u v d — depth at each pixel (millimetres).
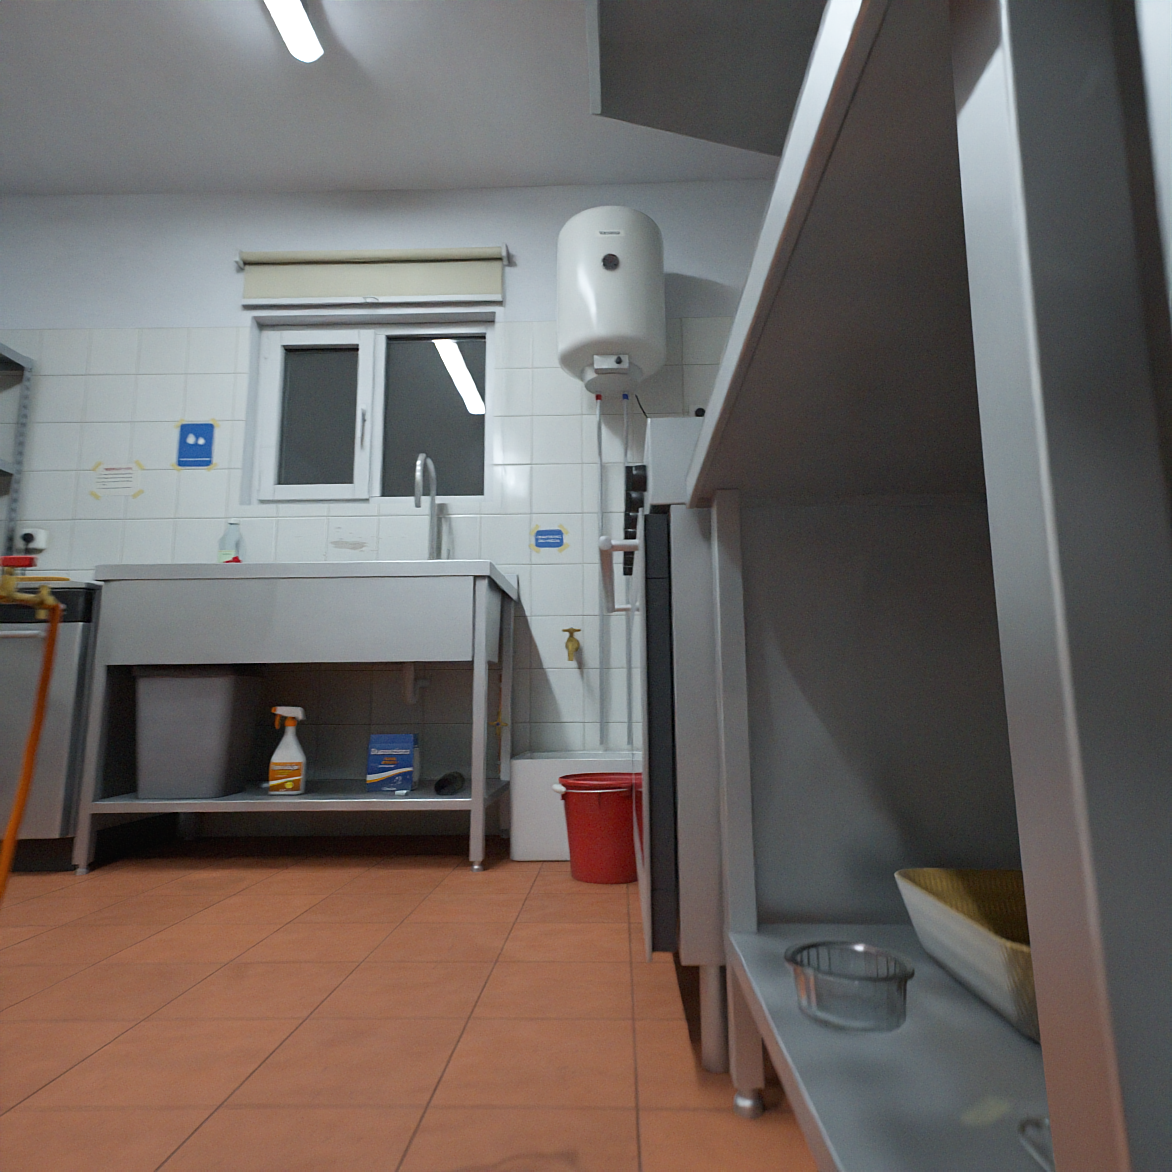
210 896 1907
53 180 3119
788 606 1031
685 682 1020
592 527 2897
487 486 3022
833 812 987
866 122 369
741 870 915
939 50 330
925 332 577
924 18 315
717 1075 972
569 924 1627
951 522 1041
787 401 705
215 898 1886
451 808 2166
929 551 1036
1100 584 221
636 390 2977
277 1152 819
